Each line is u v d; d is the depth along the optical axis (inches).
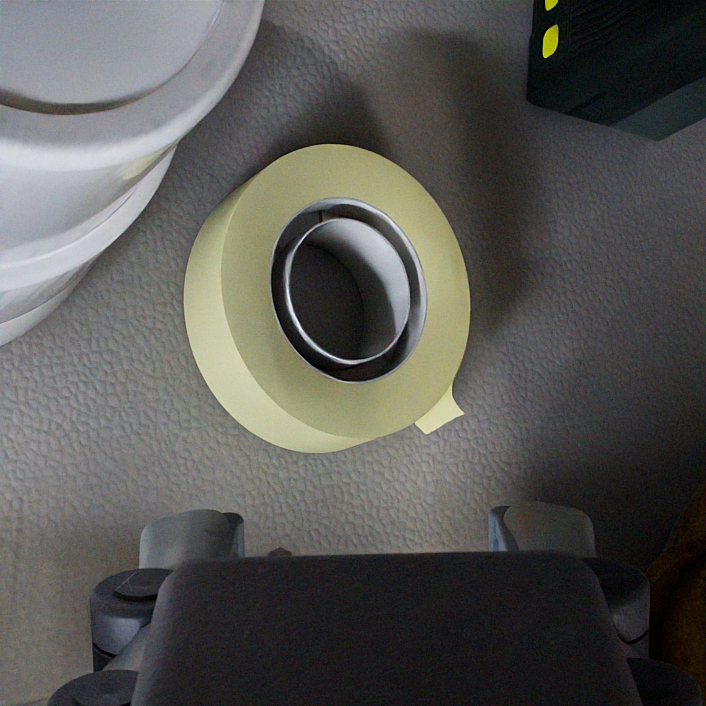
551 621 4.33
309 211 13.28
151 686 4.08
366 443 13.63
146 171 9.92
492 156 14.72
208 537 8.47
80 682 7.05
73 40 9.13
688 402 15.21
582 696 3.96
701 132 15.86
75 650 12.24
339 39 14.22
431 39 14.65
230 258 12.53
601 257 15.06
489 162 14.70
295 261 13.64
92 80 9.14
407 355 13.09
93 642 7.93
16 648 12.05
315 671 4.10
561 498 14.40
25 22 9.02
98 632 7.80
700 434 15.21
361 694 3.99
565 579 4.58
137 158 9.24
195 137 13.43
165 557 8.33
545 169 14.96
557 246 14.87
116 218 11.01
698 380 15.31
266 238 12.70
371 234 13.22
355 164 13.18
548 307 14.70
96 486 12.53
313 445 13.06
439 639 4.25
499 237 14.60
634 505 14.73
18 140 8.84
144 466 12.73
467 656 4.16
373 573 4.64
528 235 14.75
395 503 13.66
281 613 4.41
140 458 12.73
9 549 12.15
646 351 15.10
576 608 4.41
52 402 12.49
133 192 11.08
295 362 12.62
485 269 14.47
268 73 13.85
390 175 13.31
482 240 14.51
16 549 12.17
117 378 12.76
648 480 14.85
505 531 8.56
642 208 15.38
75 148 8.98
